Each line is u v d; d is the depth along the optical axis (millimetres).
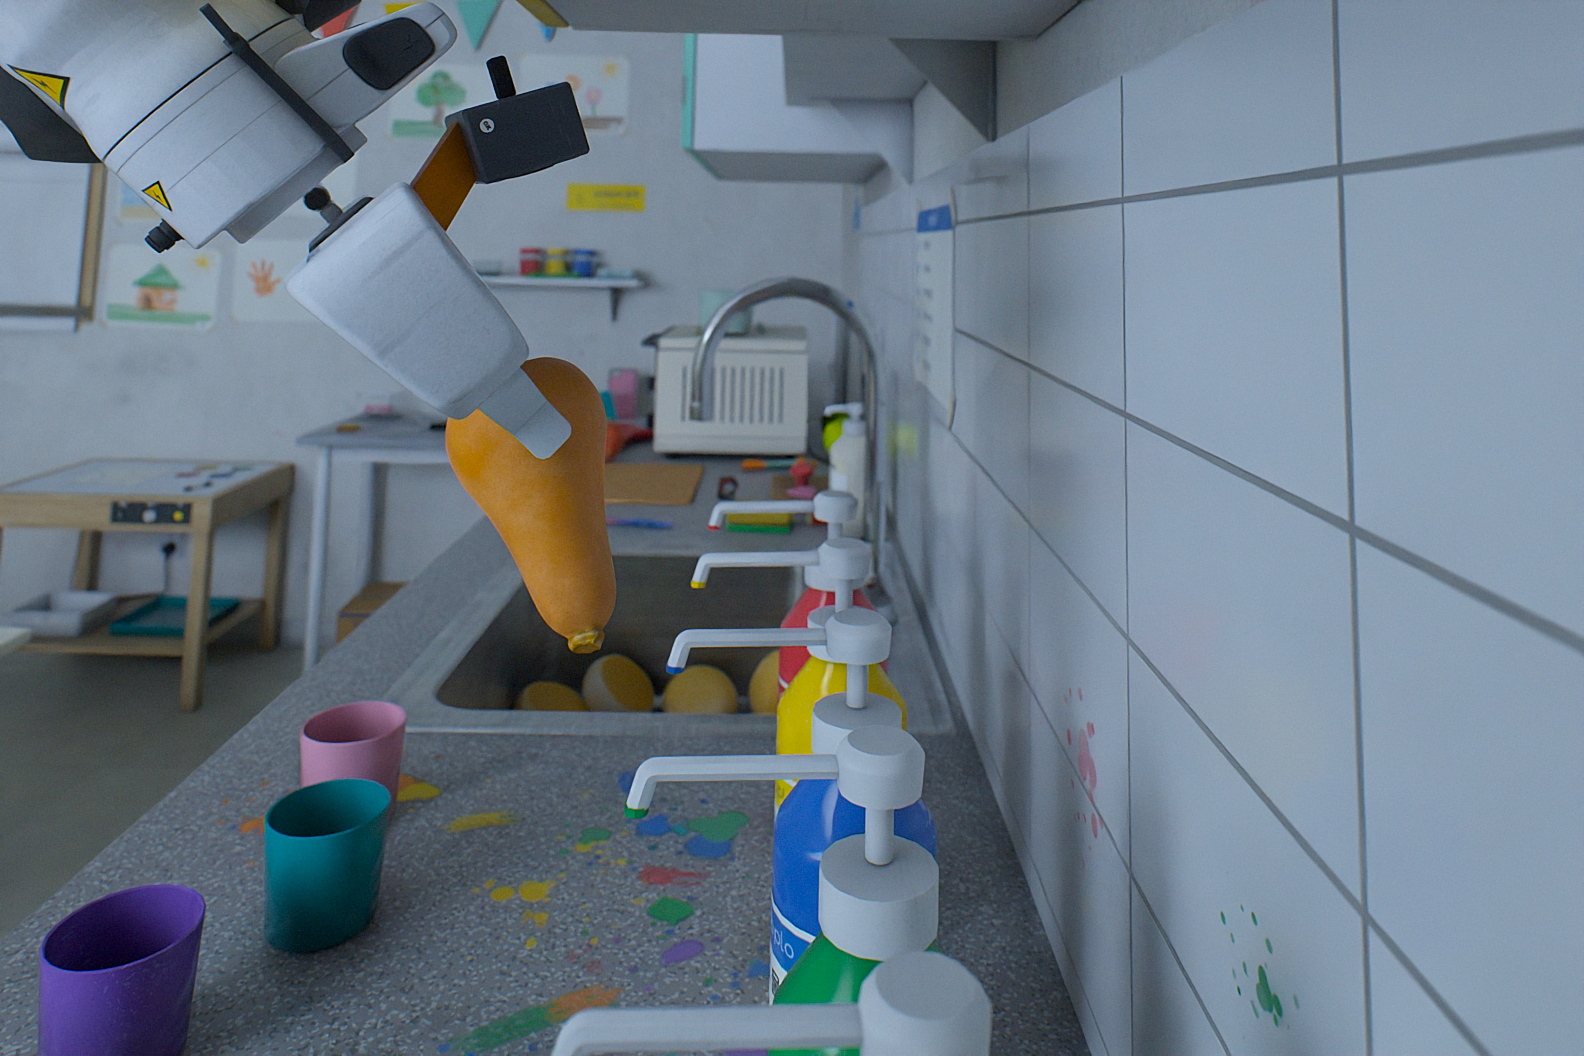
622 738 844
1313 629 313
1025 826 672
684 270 3437
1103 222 533
